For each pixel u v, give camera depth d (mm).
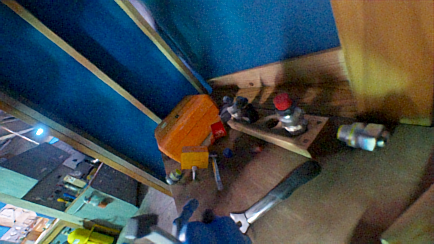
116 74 917
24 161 1977
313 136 298
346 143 264
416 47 171
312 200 263
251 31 483
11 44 710
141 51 949
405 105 226
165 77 1046
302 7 336
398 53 186
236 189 387
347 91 355
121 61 914
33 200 1938
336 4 188
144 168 1082
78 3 778
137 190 3095
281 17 384
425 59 174
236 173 423
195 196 477
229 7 467
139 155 1084
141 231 136
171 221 1798
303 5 332
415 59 180
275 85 583
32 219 4504
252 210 307
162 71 1029
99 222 2332
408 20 160
